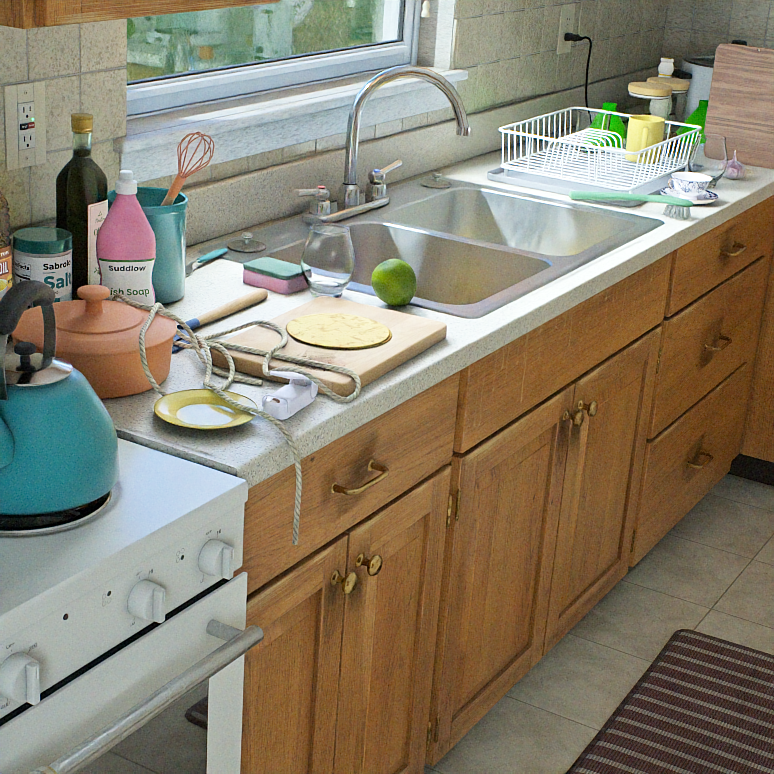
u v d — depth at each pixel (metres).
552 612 2.867
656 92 3.456
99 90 2.263
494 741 2.783
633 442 3.079
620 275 2.643
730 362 3.564
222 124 2.517
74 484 1.530
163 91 2.515
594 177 3.133
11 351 1.995
